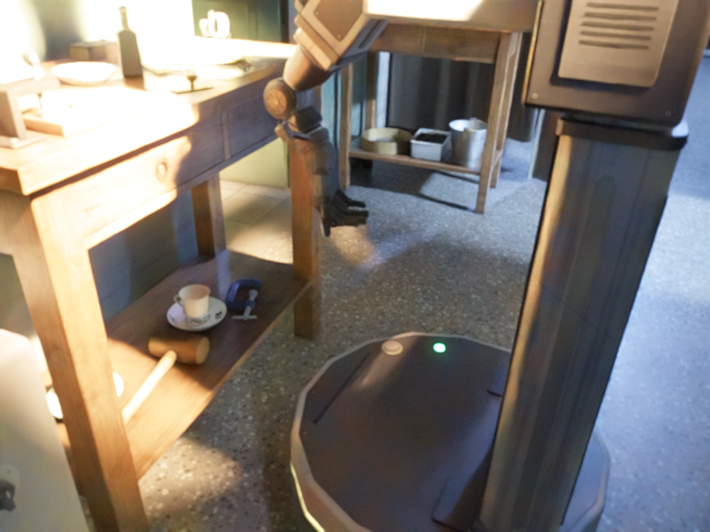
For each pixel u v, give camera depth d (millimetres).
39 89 733
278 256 2238
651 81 527
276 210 2616
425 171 3129
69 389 872
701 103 4774
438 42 2377
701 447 1442
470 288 2075
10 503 728
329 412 1154
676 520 1254
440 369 1282
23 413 752
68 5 1210
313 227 1589
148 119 837
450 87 3193
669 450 1430
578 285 667
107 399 918
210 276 1662
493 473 860
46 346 842
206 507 1244
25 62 1143
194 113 932
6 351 717
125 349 1358
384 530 926
